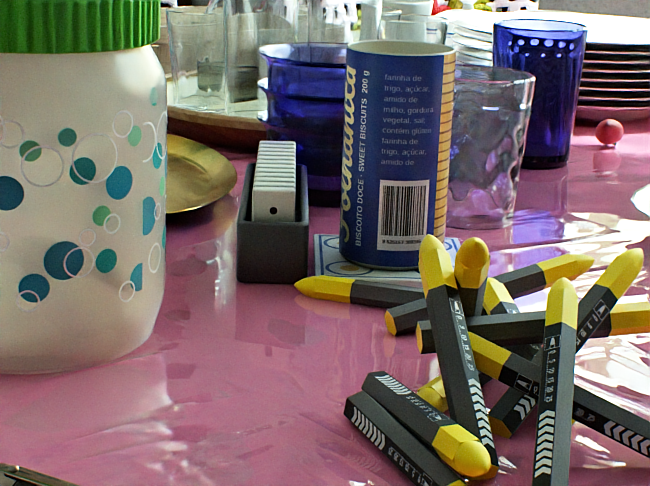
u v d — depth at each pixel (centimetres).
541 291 71.2
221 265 73.9
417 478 47.2
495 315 56.8
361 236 71.3
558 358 50.1
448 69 69.4
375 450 50.7
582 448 51.5
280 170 74.7
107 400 54.6
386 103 68.7
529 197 92.4
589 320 54.9
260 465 49.1
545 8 234.9
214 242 78.5
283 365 59.2
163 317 65.0
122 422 52.5
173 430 51.9
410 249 71.0
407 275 70.7
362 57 68.8
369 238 71.0
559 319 51.7
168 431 51.8
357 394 53.1
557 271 65.8
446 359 50.9
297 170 84.1
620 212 89.1
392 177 69.7
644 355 62.0
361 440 51.5
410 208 70.3
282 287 70.4
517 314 56.9
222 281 71.0
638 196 85.5
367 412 51.6
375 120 69.1
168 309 66.2
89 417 52.9
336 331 63.8
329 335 63.3
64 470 48.1
